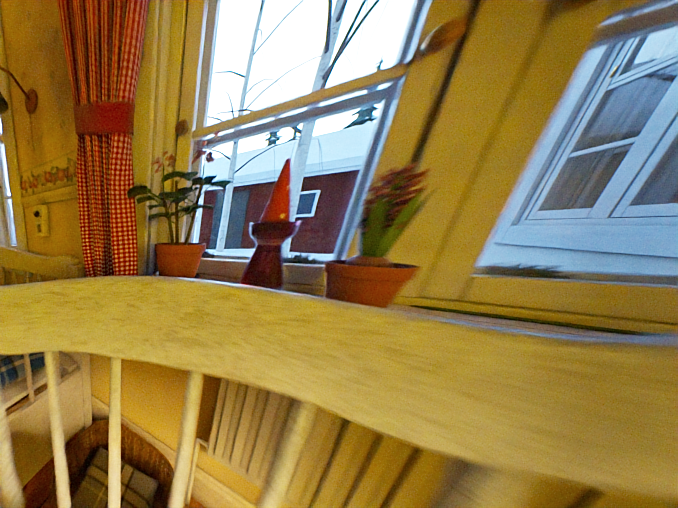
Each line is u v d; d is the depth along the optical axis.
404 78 0.350
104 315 0.234
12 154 1.018
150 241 0.659
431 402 0.138
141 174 0.607
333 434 0.424
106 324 0.234
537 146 0.295
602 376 0.108
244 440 0.542
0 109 0.807
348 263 0.374
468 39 0.303
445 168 0.337
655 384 0.101
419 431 0.141
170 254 0.525
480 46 0.299
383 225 0.341
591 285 0.292
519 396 0.121
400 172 0.316
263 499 0.201
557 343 0.116
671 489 0.100
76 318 0.243
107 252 0.648
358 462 0.409
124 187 0.567
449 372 0.134
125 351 0.230
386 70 0.359
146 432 0.863
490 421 0.127
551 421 0.116
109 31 0.481
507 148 0.308
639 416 0.104
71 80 0.585
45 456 0.744
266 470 0.528
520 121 0.298
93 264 0.690
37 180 0.967
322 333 0.163
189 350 0.206
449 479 0.340
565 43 0.270
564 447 0.115
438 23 0.320
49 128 0.839
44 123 0.852
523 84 0.291
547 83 0.282
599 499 0.262
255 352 0.184
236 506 0.651
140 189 0.474
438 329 0.135
